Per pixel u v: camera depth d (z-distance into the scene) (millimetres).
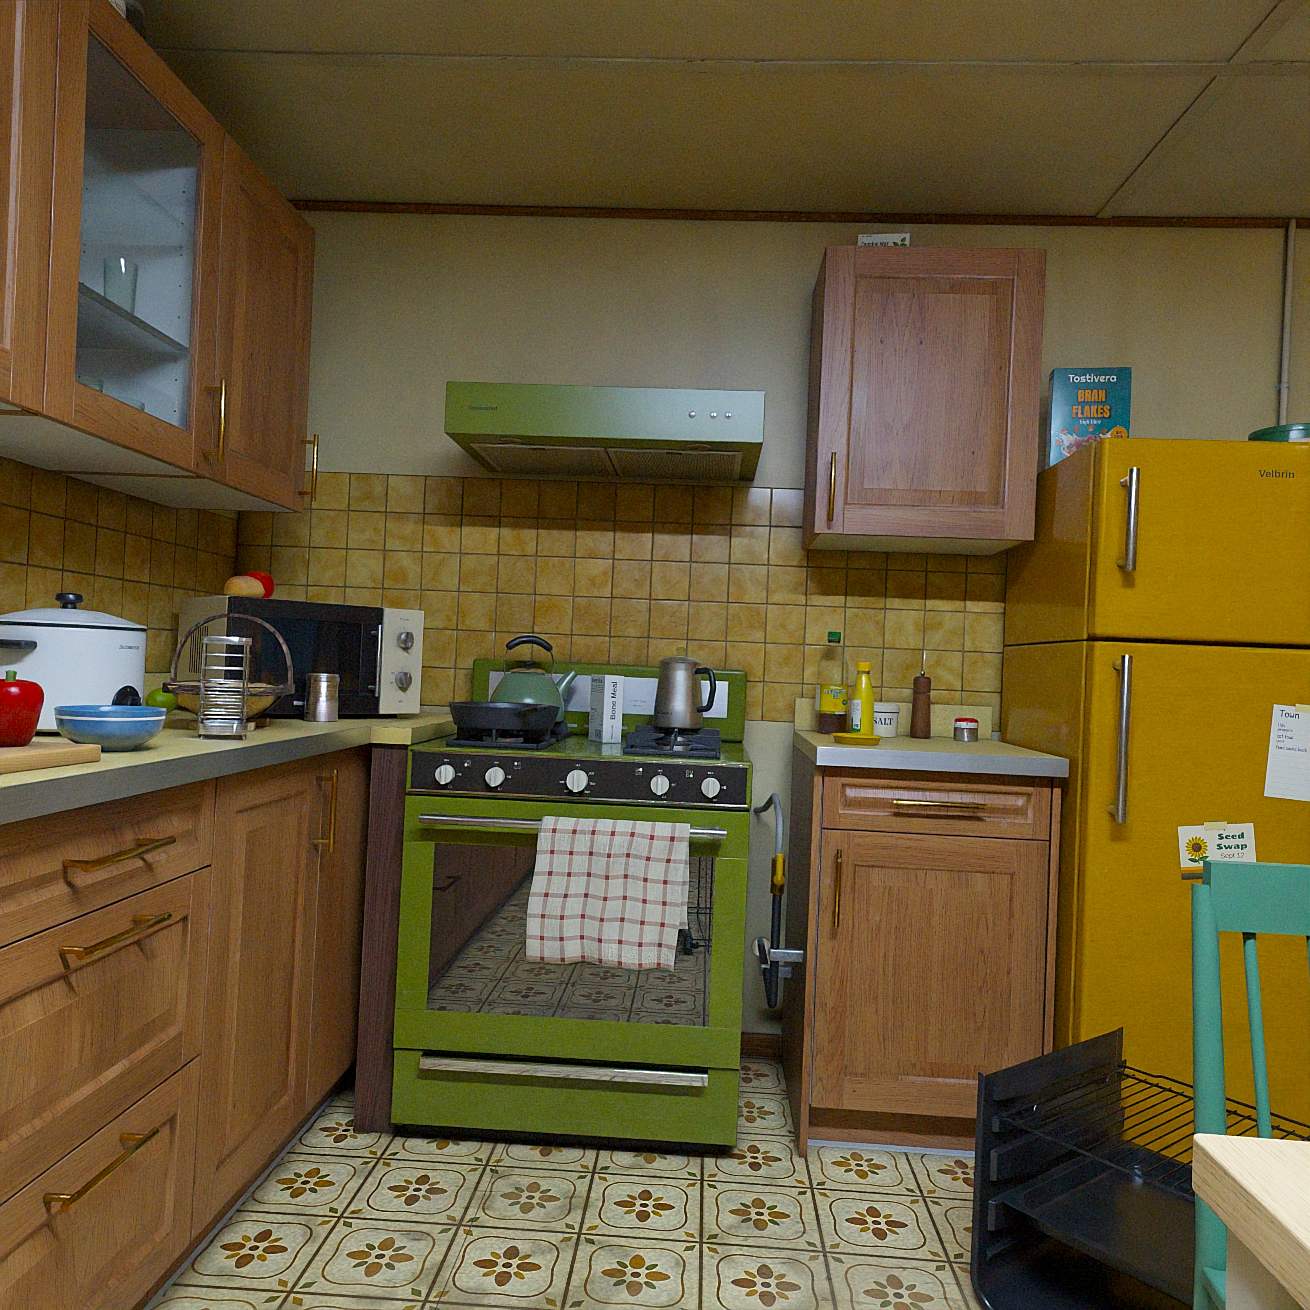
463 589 2897
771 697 2849
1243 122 2323
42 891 1245
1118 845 2120
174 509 2591
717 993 2181
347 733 2134
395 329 2917
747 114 2364
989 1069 2236
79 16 1634
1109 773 2123
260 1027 1872
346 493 2918
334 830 2074
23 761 1244
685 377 2873
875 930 2251
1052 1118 1771
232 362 2188
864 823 2254
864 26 2030
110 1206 1418
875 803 2257
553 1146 2252
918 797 2252
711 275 2873
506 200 2856
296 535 2924
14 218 1504
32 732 1328
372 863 2291
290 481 2488
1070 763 2241
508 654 2888
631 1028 2189
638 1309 1702
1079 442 2623
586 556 2881
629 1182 2111
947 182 2645
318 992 2146
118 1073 1419
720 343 2869
